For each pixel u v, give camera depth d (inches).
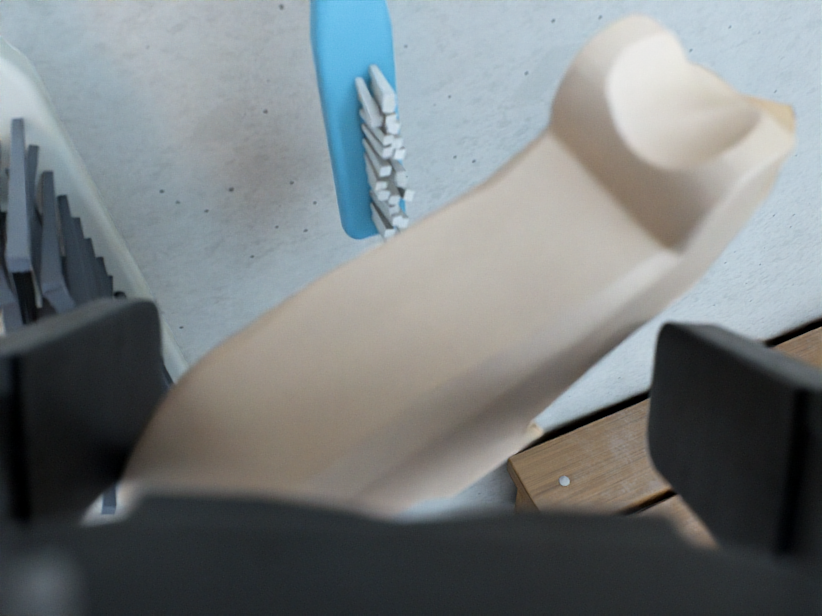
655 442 4.02
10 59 5.86
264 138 9.33
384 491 3.41
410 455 3.15
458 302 3.39
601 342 3.71
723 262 16.46
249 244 10.51
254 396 3.17
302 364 3.24
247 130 9.15
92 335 3.21
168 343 9.24
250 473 3.04
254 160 9.51
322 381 3.20
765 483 2.79
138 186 9.10
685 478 3.58
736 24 11.22
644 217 3.27
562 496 17.37
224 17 8.01
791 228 16.59
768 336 20.59
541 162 3.54
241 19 8.10
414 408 3.16
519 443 4.82
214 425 3.15
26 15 7.21
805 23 11.82
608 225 3.36
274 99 8.98
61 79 7.79
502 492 21.04
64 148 6.58
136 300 3.88
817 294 19.85
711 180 2.91
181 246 10.04
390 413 3.13
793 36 11.93
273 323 3.33
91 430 3.24
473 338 3.31
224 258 10.51
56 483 2.93
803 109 13.49
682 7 10.53
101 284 7.07
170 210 9.55
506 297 3.38
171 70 8.20
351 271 3.47
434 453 3.40
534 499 17.38
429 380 3.21
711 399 3.32
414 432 3.15
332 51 6.51
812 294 19.71
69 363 3.00
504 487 20.83
